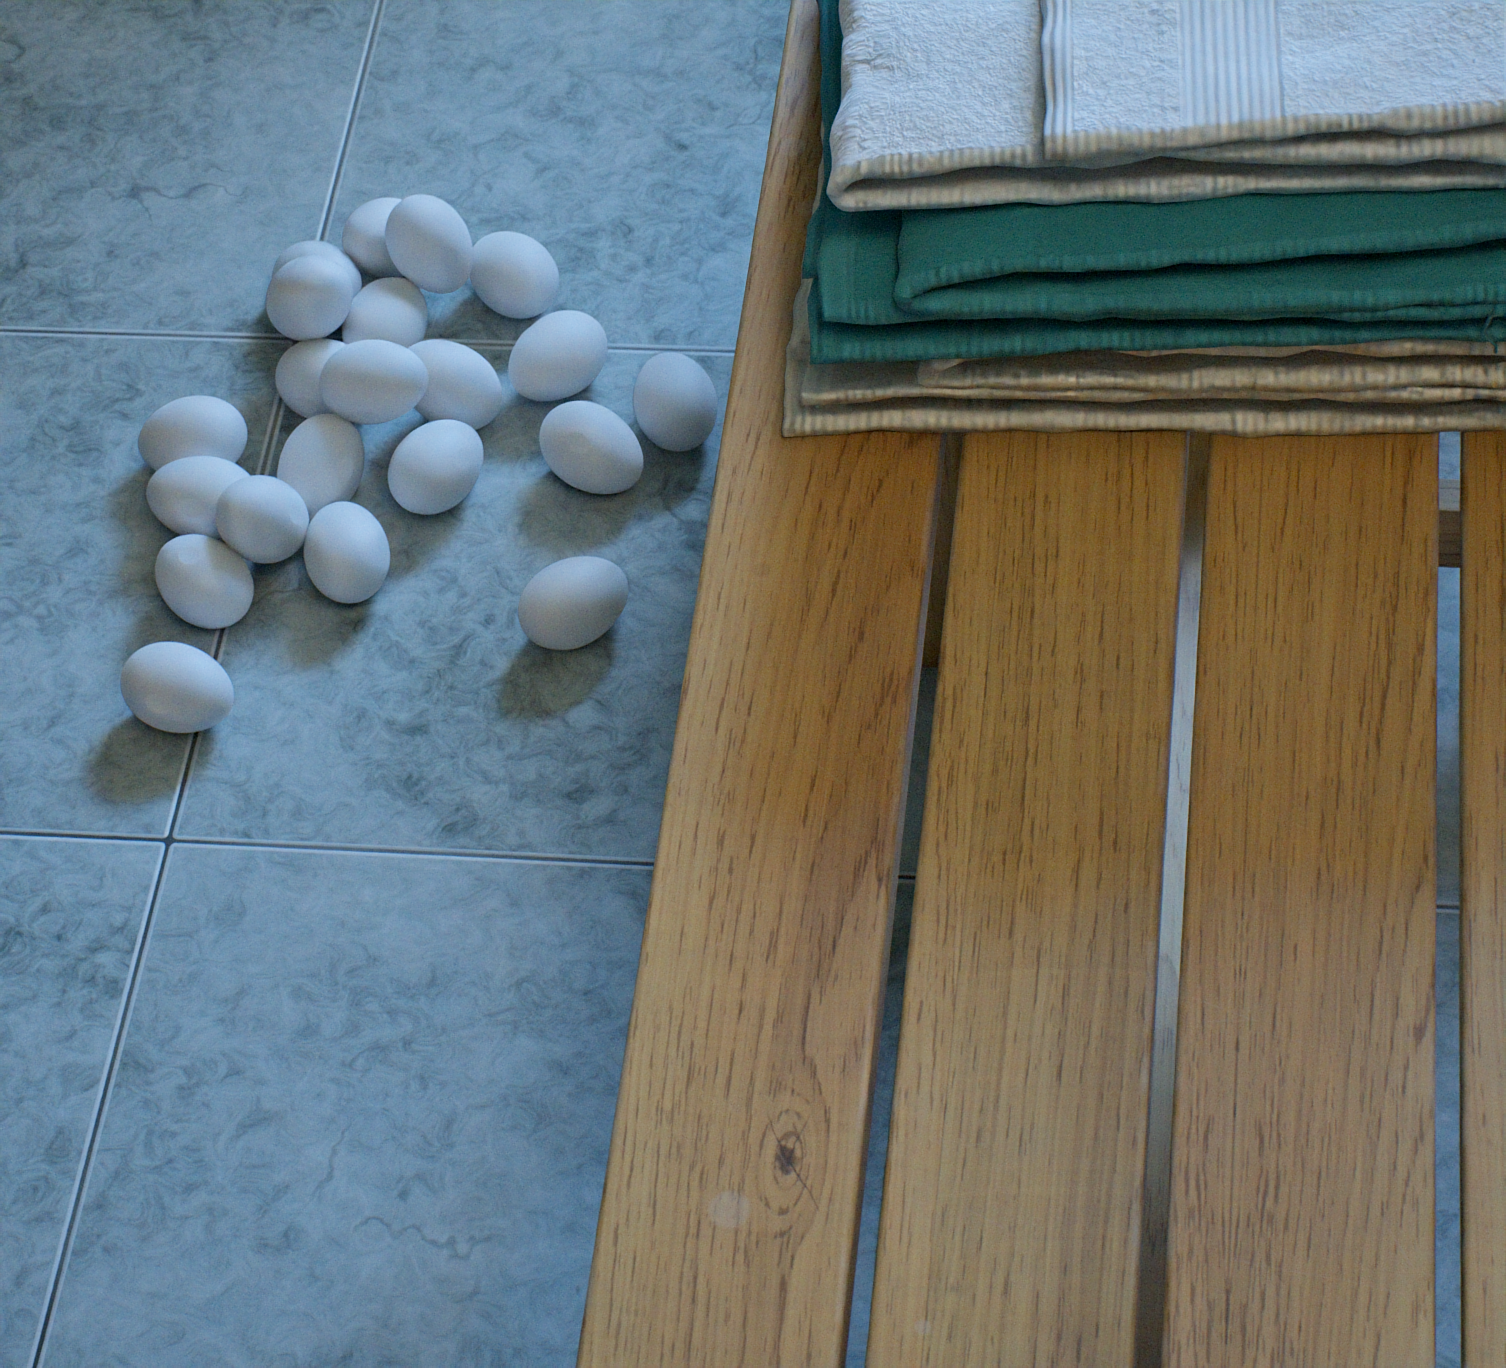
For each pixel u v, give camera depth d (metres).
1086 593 1.650
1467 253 1.636
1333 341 1.645
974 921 1.552
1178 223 1.641
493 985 2.126
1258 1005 1.517
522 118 2.545
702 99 2.540
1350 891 1.545
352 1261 2.028
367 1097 2.089
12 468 2.396
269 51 2.608
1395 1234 1.451
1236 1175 1.472
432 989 2.128
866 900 1.563
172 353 2.443
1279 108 1.614
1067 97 1.633
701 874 1.579
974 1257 1.460
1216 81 1.628
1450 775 2.153
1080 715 1.611
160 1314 2.020
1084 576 1.656
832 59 1.770
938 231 1.657
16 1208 2.068
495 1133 2.068
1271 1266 1.447
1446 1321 1.951
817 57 1.869
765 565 1.676
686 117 2.531
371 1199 2.050
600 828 2.184
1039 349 1.658
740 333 1.762
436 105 2.560
